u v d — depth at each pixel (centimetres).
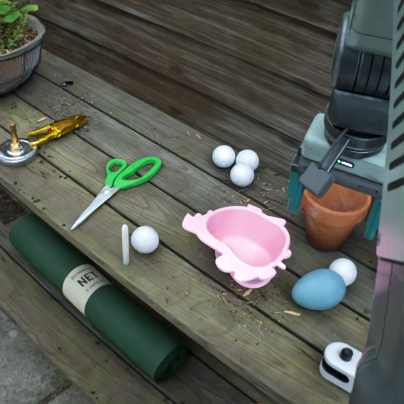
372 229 62.4
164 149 110.3
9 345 159.6
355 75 47.7
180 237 90.8
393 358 14.4
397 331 14.5
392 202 17.2
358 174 56.6
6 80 115.3
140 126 116.4
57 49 149.5
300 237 92.7
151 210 95.6
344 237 88.1
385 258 17.3
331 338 76.4
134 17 123.9
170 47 119.8
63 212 93.5
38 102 121.7
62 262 139.8
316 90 98.3
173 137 113.9
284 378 70.8
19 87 126.7
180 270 85.0
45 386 149.8
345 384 68.8
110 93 126.7
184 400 122.8
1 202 211.4
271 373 71.3
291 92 103.5
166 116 120.2
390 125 18.9
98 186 99.8
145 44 124.5
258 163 105.0
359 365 16.4
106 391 122.9
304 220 96.2
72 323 137.6
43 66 135.8
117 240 89.2
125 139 112.2
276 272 86.0
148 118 119.1
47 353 129.6
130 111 120.9
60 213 93.3
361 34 41.8
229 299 81.1
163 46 121.0
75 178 101.2
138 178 102.4
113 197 97.6
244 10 102.5
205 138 114.4
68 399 147.4
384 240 17.8
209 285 83.0
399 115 17.4
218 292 82.0
